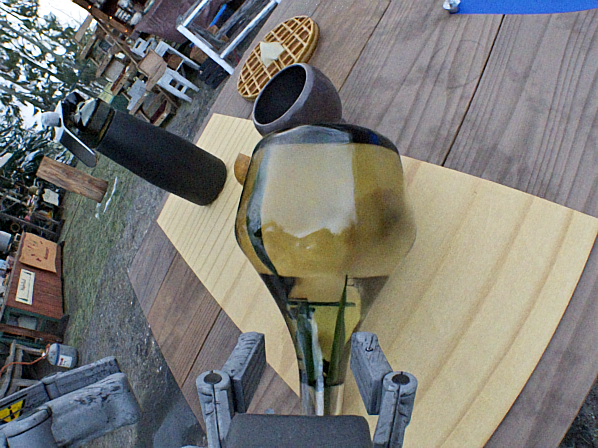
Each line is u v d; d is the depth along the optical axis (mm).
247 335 172
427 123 305
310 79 303
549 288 187
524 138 234
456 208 255
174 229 571
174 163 441
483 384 193
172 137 446
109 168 4702
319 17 518
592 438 578
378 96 361
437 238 258
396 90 346
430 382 219
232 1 3736
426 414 210
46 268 4547
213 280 438
